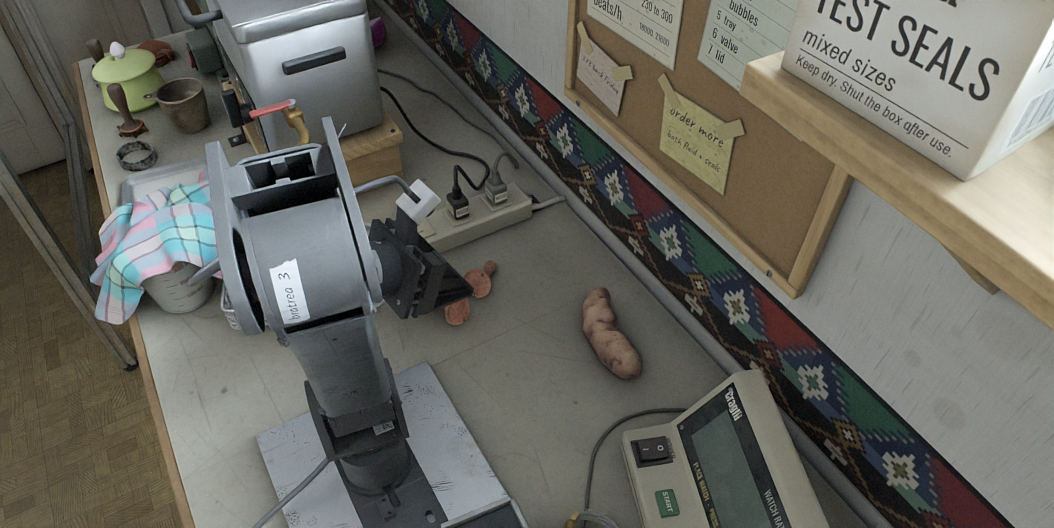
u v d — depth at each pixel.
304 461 0.709
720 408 0.658
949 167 0.291
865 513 0.680
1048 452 0.470
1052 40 0.241
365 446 0.635
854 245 0.566
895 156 0.299
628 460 0.696
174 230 0.796
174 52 1.287
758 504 0.590
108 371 1.845
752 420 0.623
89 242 1.871
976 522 0.554
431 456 0.715
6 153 2.336
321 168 0.412
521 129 1.047
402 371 0.786
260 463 0.717
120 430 1.723
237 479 0.705
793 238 0.614
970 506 0.554
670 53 0.660
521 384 0.789
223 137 1.101
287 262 0.359
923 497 0.600
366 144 0.942
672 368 0.806
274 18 0.779
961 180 0.289
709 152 0.667
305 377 0.792
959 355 0.512
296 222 0.368
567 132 0.926
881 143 0.306
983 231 0.270
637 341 0.832
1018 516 0.513
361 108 0.920
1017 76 0.250
